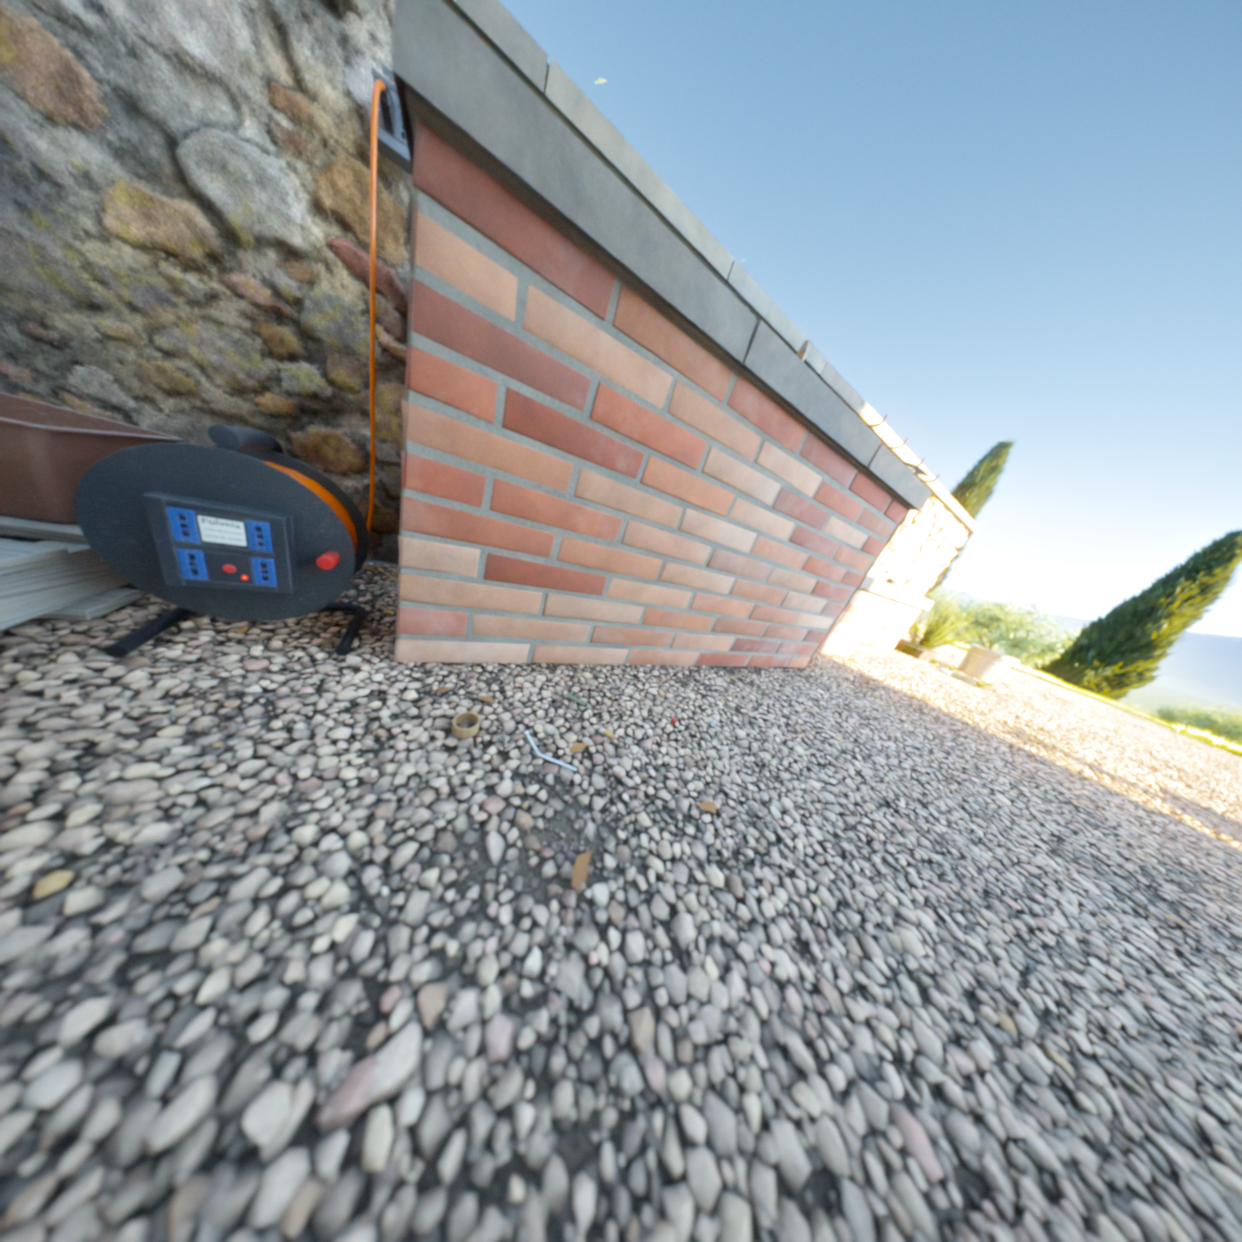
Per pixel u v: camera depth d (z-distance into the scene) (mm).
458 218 345
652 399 523
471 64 290
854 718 960
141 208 547
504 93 306
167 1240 143
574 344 442
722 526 724
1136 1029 357
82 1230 139
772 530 806
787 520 813
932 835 563
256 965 216
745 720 742
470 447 449
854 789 622
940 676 2096
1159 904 579
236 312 646
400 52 273
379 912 264
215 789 303
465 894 295
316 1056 197
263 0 519
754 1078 239
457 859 315
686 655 909
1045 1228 220
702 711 728
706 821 441
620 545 636
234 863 264
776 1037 264
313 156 598
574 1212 179
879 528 1019
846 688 1205
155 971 207
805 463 743
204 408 684
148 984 198
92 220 536
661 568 712
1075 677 7828
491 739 465
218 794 300
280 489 418
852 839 497
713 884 364
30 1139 153
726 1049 249
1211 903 632
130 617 470
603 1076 220
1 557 355
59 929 213
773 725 763
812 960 327
